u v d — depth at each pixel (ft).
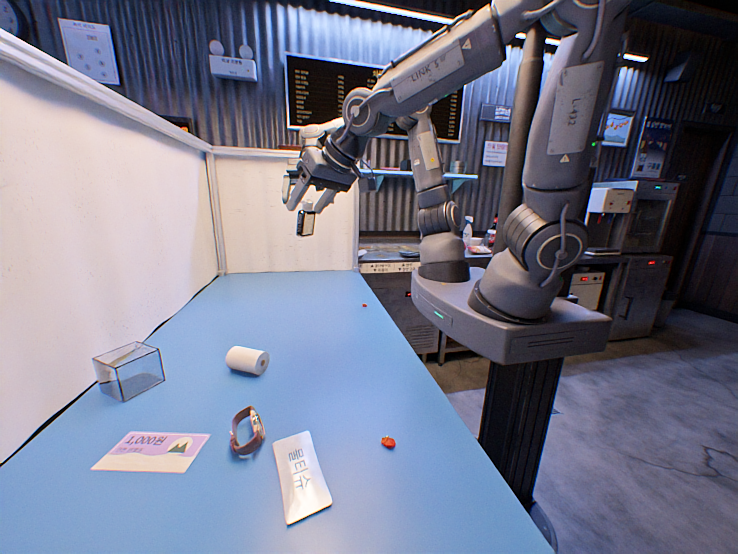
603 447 4.698
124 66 5.489
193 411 1.677
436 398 1.844
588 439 4.851
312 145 2.286
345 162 1.636
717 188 10.238
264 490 1.235
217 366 2.128
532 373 2.524
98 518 1.112
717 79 8.970
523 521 1.141
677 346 8.216
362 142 1.622
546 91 1.266
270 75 6.096
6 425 1.358
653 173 9.269
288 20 5.917
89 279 1.945
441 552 1.033
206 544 1.038
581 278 7.796
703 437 4.959
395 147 7.107
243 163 4.365
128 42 5.443
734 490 4.035
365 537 1.073
